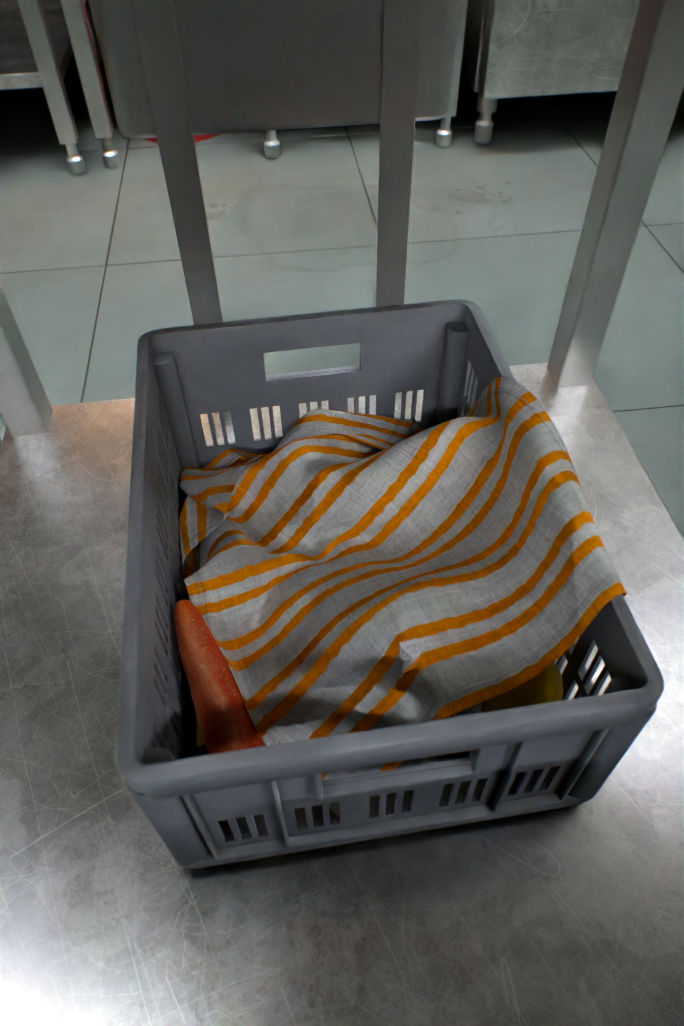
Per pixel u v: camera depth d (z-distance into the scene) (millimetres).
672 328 1269
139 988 448
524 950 458
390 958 456
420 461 578
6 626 623
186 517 640
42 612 632
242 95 616
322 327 633
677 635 608
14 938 467
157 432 588
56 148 1808
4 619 628
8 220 1564
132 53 583
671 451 1066
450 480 575
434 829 507
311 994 444
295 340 639
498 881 485
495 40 1531
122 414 804
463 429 568
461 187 1637
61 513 708
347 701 507
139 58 586
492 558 521
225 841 471
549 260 1424
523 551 502
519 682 448
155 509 530
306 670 509
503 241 1475
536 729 388
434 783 447
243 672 541
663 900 476
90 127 1893
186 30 575
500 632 472
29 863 496
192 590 546
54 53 1534
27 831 510
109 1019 437
